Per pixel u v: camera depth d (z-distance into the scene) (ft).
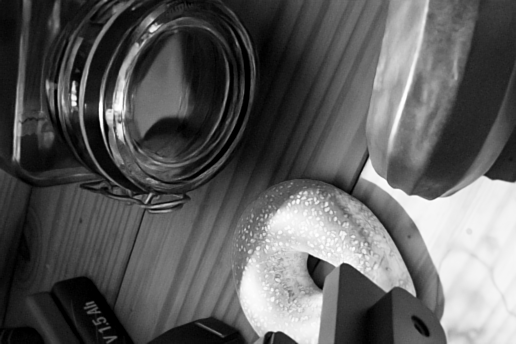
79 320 1.386
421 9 0.706
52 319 1.367
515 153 0.831
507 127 0.748
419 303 0.456
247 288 1.043
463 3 0.680
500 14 0.678
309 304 0.999
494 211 0.857
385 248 0.931
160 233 1.318
